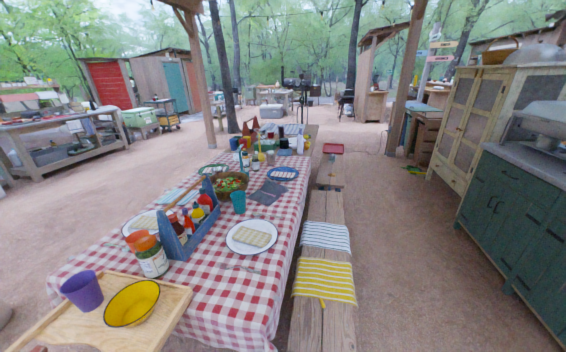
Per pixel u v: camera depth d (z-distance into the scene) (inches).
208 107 175.10
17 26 317.15
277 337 52.20
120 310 28.06
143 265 32.27
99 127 181.64
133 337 25.72
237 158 78.81
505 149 65.04
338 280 45.81
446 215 92.97
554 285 47.34
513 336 50.76
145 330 26.38
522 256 55.38
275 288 31.98
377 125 246.68
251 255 37.89
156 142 212.29
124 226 45.20
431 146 129.95
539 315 50.14
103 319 25.39
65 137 243.04
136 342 25.22
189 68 344.69
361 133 217.77
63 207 108.95
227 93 217.00
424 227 86.45
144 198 114.45
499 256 62.48
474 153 84.03
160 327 26.64
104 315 25.85
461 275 66.04
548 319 48.10
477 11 333.75
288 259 40.92
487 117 78.37
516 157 59.16
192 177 67.71
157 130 239.95
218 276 34.16
